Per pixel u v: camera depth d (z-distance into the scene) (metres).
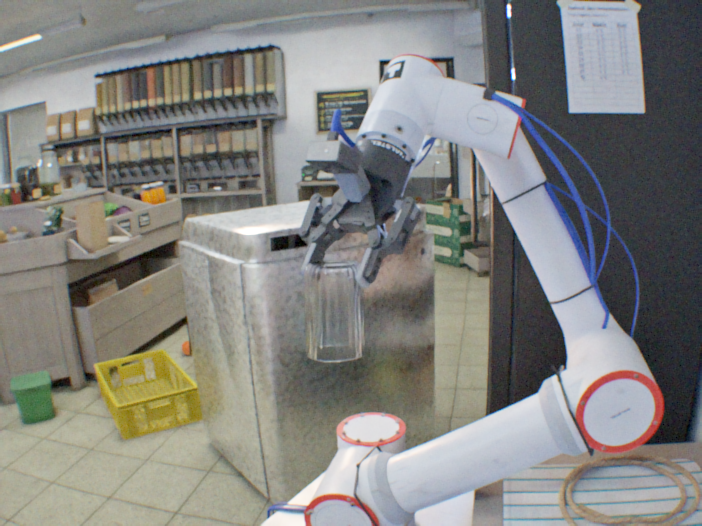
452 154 6.011
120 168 6.384
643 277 1.025
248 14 5.567
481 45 5.180
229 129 6.002
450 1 4.948
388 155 0.655
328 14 5.198
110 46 5.752
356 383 1.928
